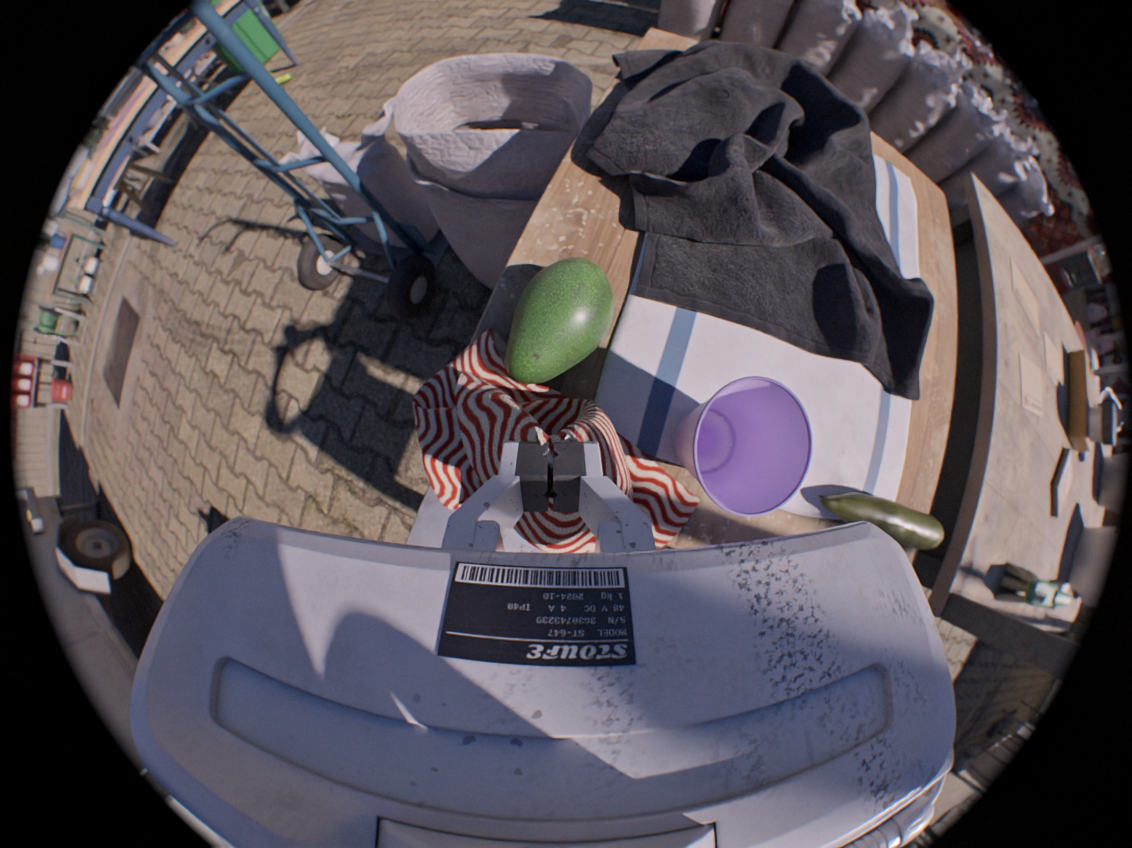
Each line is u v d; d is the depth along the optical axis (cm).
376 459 100.5
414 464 100.1
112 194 83.8
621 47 106.2
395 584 6.1
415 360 101.3
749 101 19.0
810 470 23.2
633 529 8.4
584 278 18.7
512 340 19.6
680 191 21.0
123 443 103.6
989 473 19.0
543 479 10.1
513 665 5.1
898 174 24.1
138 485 102.2
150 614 99.0
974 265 25.9
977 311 25.7
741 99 19.0
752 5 67.1
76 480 104.7
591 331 19.4
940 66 40.8
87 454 105.5
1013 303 19.5
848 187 22.8
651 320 23.9
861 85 76.1
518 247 24.4
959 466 25.9
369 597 5.7
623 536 8.2
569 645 5.4
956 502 24.9
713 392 23.5
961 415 27.3
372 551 6.7
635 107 21.7
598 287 19.1
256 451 101.2
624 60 23.3
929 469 23.1
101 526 84.1
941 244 24.0
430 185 49.2
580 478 10.1
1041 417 18.9
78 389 107.9
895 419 23.2
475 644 5.3
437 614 5.7
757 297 23.3
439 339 101.6
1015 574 16.4
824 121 20.3
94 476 103.8
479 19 109.1
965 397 27.0
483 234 61.6
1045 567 17.7
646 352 23.7
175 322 105.0
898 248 23.9
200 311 104.6
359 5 114.6
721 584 6.3
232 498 100.9
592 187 24.5
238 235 105.7
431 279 95.4
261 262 104.4
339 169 49.2
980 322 25.2
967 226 25.1
